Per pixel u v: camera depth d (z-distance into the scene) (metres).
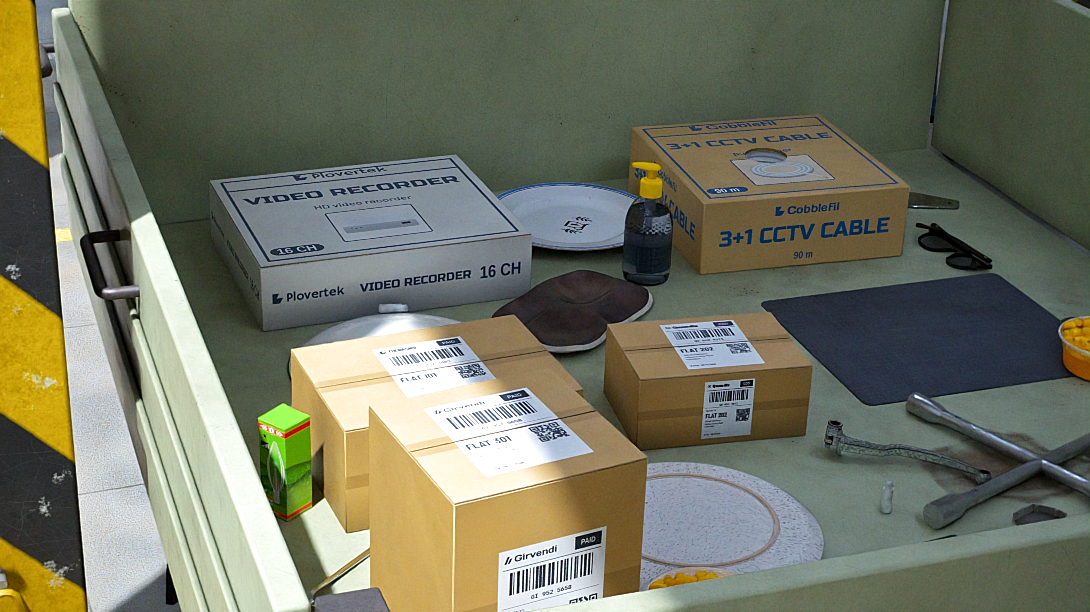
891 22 2.835
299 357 1.958
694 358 2.050
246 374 2.176
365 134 2.624
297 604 1.202
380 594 1.198
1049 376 2.231
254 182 2.492
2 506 1.761
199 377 1.483
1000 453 2.058
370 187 2.489
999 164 2.762
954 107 2.863
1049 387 2.208
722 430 2.053
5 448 1.738
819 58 2.819
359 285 2.301
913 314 2.378
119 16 2.439
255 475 1.348
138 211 1.791
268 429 1.855
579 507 1.535
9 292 1.675
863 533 1.899
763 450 2.049
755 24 2.758
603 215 2.633
